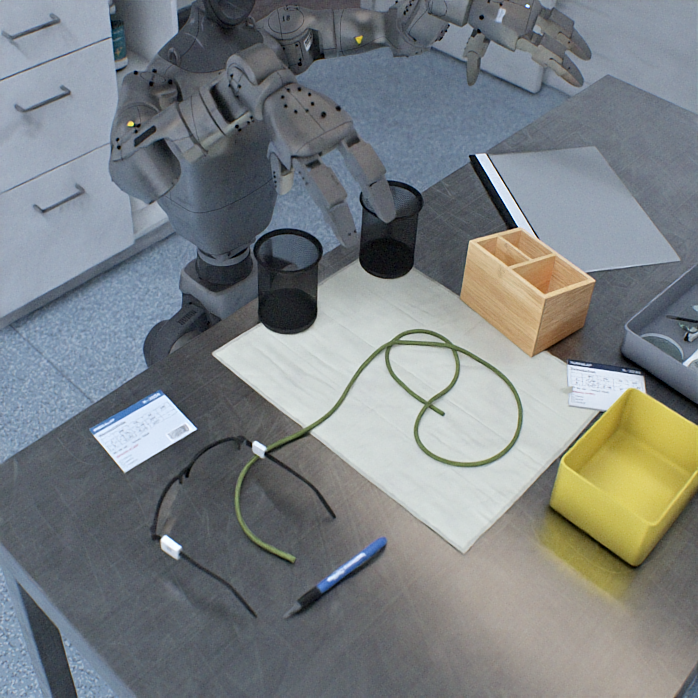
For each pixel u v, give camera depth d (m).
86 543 0.993
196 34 1.282
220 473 1.070
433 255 1.380
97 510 1.024
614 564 1.007
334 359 1.212
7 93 2.163
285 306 1.276
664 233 1.451
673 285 1.288
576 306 1.235
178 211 1.399
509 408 1.165
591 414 1.164
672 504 0.979
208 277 1.525
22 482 1.046
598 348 1.254
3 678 1.841
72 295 2.675
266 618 0.941
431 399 1.154
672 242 1.436
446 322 1.274
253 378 1.180
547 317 1.198
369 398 1.165
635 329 1.253
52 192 2.396
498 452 1.113
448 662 0.916
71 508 1.024
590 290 1.237
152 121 1.064
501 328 1.256
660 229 1.459
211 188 1.355
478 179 1.531
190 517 1.024
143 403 1.139
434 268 1.358
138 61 2.613
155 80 1.228
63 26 2.194
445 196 1.491
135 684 0.882
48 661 1.193
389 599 0.964
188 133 1.049
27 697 1.816
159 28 2.511
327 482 1.069
